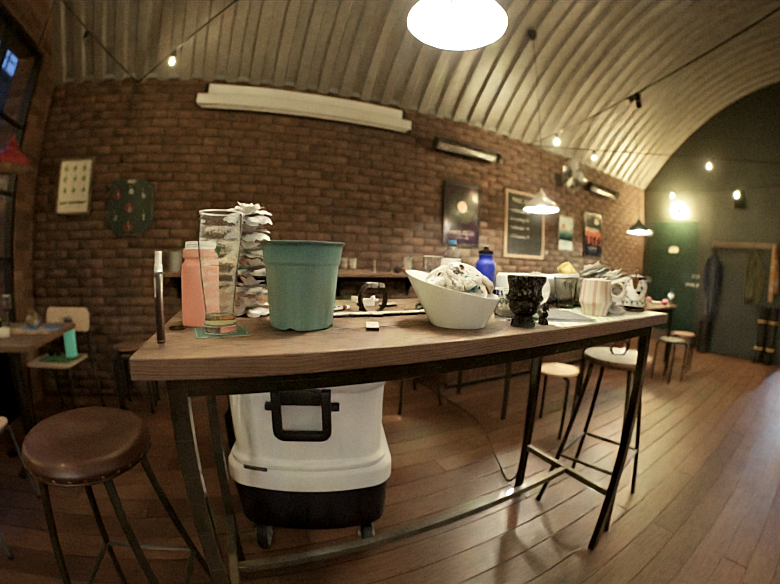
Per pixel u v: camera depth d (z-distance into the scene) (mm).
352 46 2509
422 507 1459
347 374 546
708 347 4117
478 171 3524
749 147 3252
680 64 2920
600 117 3706
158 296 423
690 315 4436
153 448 1675
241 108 2427
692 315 4403
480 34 950
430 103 3157
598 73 3154
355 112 2818
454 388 3092
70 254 2006
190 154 2366
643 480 1482
